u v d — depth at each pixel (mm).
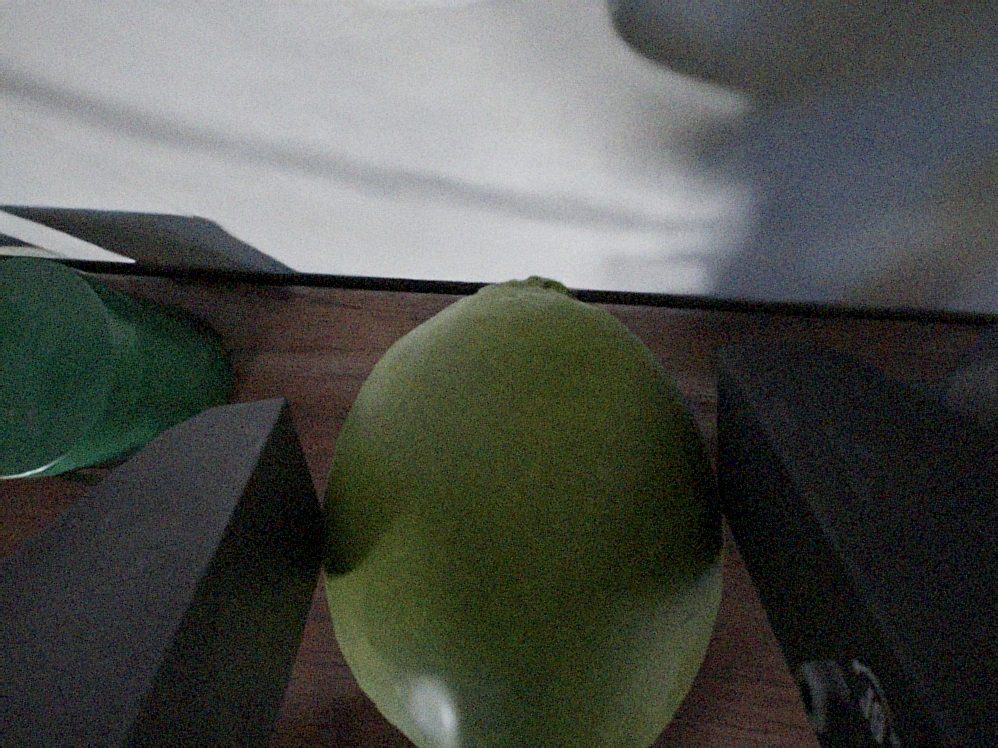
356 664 98
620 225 233
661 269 284
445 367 93
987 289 271
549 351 92
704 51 130
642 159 180
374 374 106
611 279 307
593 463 85
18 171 235
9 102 181
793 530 76
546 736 85
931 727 52
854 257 246
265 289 349
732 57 131
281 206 246
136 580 73
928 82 134
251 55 146
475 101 157
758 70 135
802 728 294
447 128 172
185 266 361
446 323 100
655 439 91
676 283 304
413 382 95
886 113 147
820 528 69
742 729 298
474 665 83
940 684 53
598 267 289
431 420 89
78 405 261
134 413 280
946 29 118
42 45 151
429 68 145
